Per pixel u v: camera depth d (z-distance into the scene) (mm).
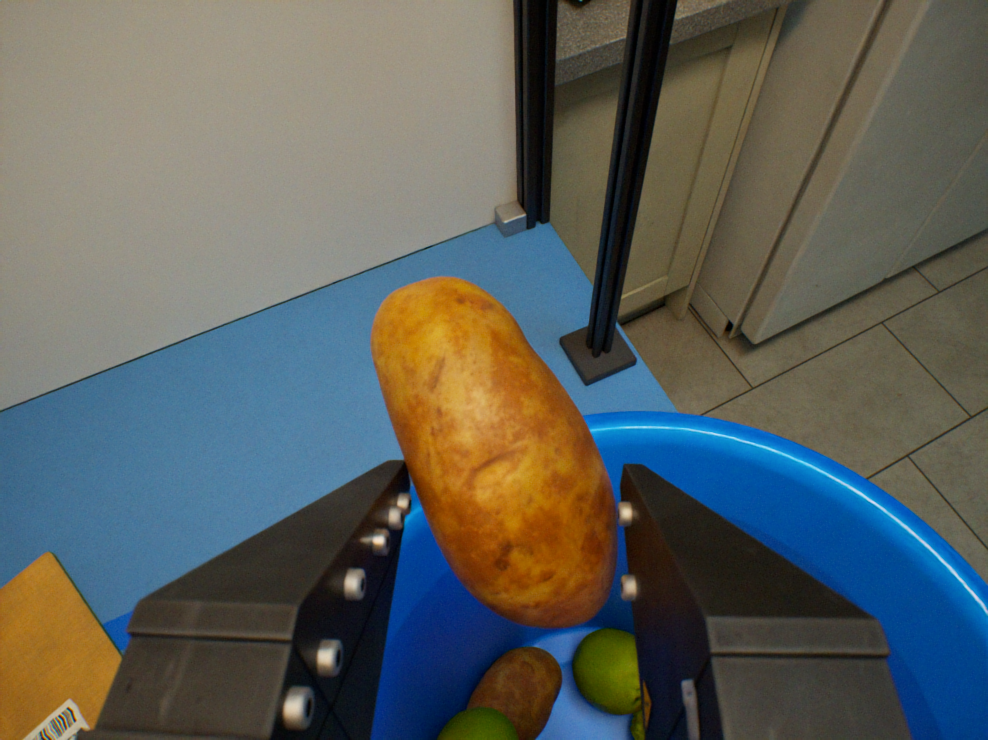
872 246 1426
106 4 465
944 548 281
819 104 1090
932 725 297
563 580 175
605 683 505
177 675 96
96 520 653
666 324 1730
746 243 1424
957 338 1675
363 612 141
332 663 110
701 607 101
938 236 1575
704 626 99
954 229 1590
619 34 875
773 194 1283
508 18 612
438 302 182
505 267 791
